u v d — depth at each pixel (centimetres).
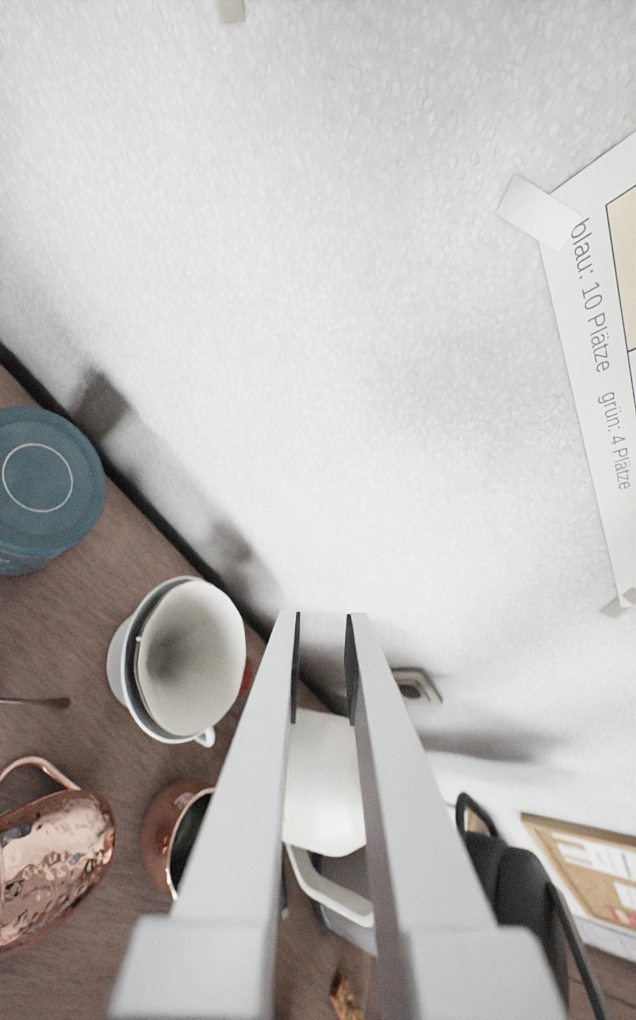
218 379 33.5
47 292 34.2
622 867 69.6
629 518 27.7
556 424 25.5
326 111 19.7
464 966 5.8
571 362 22.8
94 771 39.9
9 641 36.5
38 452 31.2
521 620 39.0
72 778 38.4
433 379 26.6
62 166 26.5
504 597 37.7
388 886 7.5
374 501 35.9
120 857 40.4
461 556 36.3
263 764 9.1
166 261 28.2
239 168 22.8
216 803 8.2
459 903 6.8
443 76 17.5
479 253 21.2
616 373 22.3
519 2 15.5
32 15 21.7
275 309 27.5
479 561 35.9
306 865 49.9
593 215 18.5
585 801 60.3
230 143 22.1
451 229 20.9
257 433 35.8
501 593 37.5
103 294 32.2
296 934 55.9
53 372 41.0
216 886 6.9
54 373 41.1
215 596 42.1
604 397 23.3
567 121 17.0
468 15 16.2
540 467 27.8
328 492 37.4
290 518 42.1
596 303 20.6
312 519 40.9
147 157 24.2
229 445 38.3
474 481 30.6
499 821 81.9
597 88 16.2
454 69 17.3
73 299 33.7
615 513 27.8
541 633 39.1
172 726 35.7
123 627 44.4
